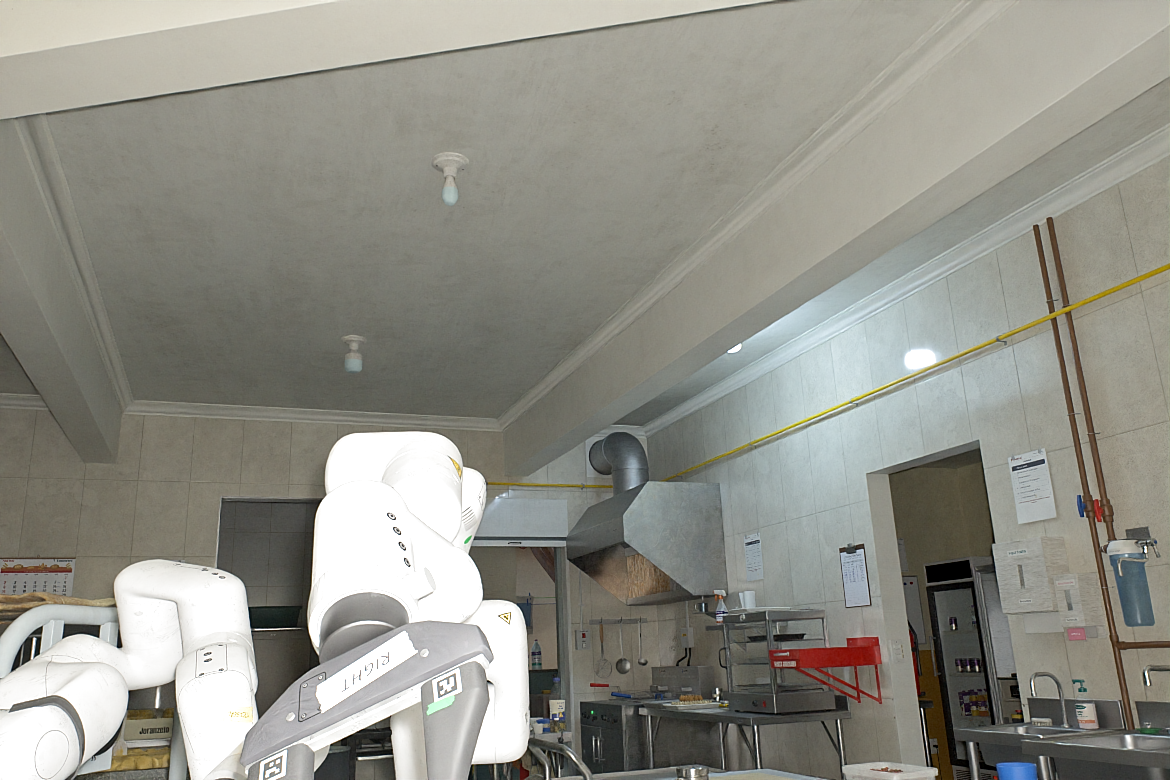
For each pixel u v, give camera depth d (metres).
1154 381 3.541
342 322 5.150
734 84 3.126
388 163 3.531
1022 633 4.048
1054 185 3.918
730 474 6.498
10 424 6.198
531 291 4.823
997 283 4.309
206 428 6.629
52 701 1.004
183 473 6.493
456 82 3.053
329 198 3.777
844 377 5.349
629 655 7.276
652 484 6.440
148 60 1.959
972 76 2.798
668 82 3.100
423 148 3.438
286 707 0.604
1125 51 2.310
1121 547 3.471
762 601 6.010
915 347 4.804
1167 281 3.517
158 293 4.654
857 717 5.050
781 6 2.755
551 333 5.462
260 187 3.669
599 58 2.961
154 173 3.534
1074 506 3.840
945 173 2.880
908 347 4.854
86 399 4.875
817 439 5.557
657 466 7.617
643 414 7.406
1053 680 3.781
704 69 3.039
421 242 4.208
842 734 5.053
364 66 2.952
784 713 5.065
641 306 4.943
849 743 5.099
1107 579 3.675
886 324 5.031
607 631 7.266
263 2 1.838
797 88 3.163
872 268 4.708
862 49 2.970
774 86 3.146
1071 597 3.700
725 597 6.455
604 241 4.274
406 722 1.141
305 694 0.606
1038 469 4.017
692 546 6.418
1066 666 3.827
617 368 5.266
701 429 6.942
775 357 5.978
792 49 2.955
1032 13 2.596
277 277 4.521
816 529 5.509
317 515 0.730
